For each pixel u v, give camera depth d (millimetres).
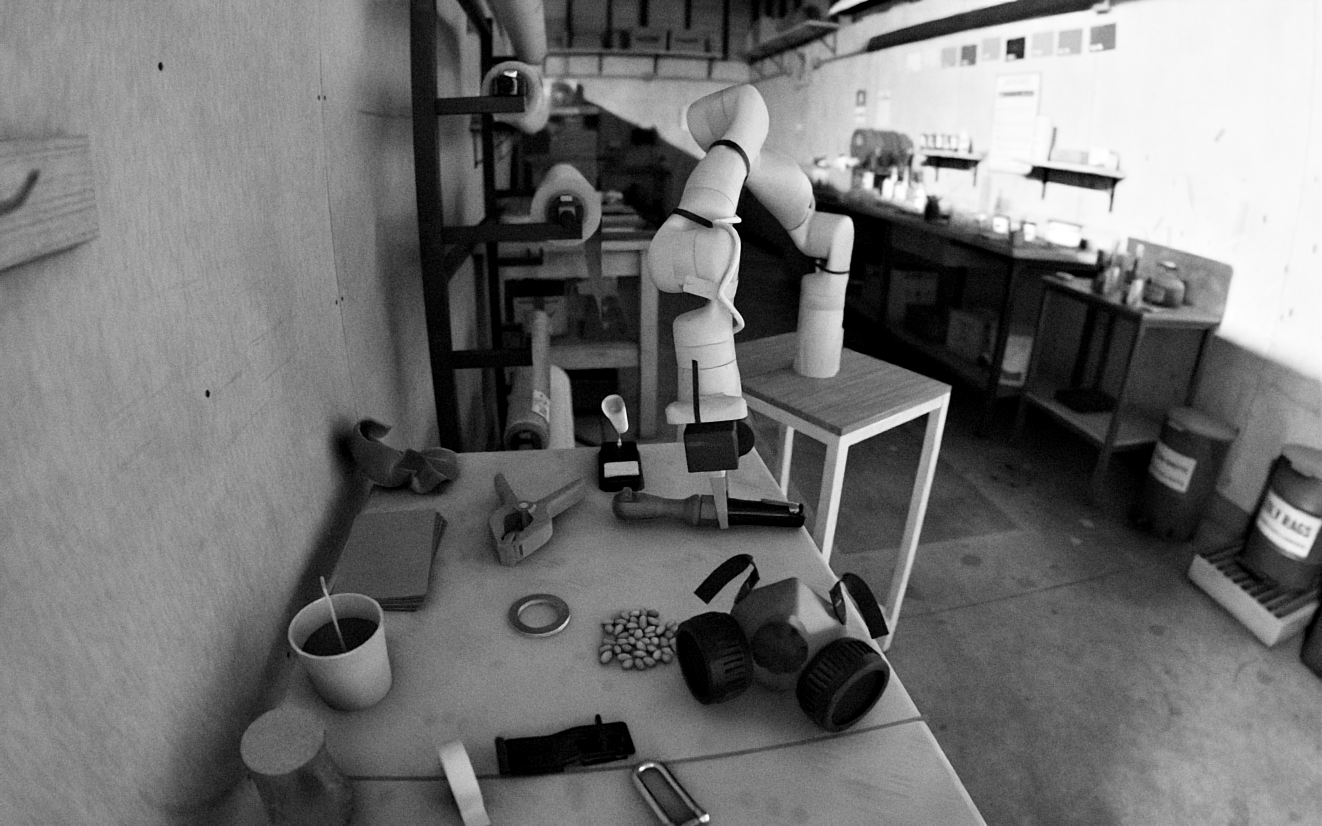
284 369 680
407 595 645
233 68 512
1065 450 2707
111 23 314
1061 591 1772
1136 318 1955
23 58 236
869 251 4386
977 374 3003
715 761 489
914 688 1455
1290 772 997
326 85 778
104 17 305
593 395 2956
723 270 682
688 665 570
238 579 535
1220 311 1982
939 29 3730
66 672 281
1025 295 3268
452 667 576
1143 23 2134
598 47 7186
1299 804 907
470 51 2182
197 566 464
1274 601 1464
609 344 2606
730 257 684
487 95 1077
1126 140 2396
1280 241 1693
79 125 304
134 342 391
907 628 1663
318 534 757
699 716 535
